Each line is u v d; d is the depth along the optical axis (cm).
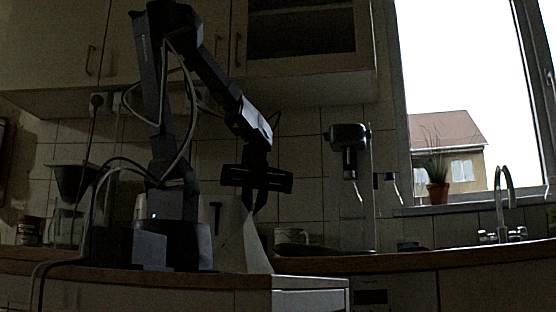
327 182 175.8
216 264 109.3
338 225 142.4
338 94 177.5
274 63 164.0
